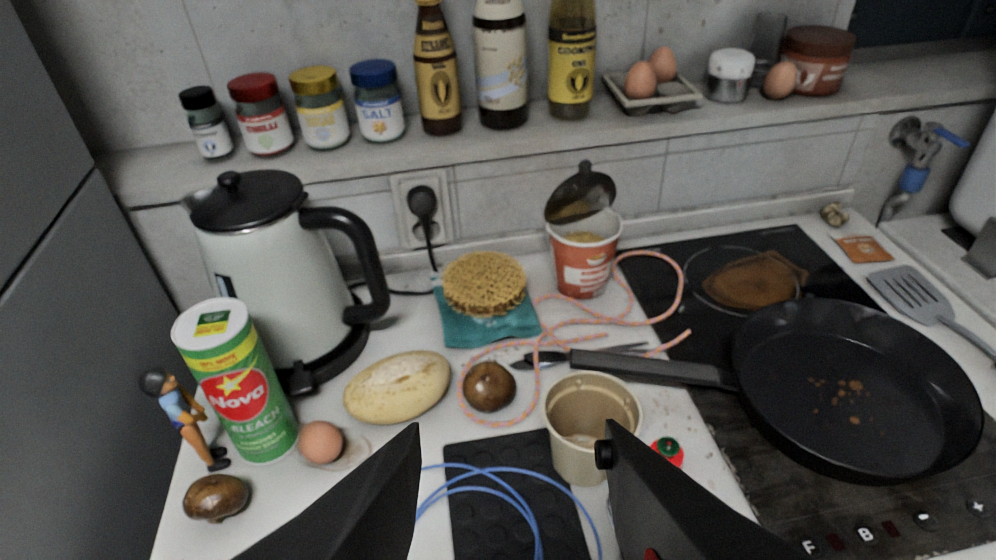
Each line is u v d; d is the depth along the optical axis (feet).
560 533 1.741
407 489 0.352
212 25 2.347
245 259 1.909
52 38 2.285
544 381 2.211
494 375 2.065
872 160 2.923
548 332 2.362
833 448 1.888
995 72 2.839
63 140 1.952
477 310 2.337
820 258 2.672
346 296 2.300
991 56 3.007
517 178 2.604
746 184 2.854
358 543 0.278
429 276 2.734
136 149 2.605
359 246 1.996
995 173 2.543
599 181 2.346
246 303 2.008
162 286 2.653
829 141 2.777
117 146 2.602
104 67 2.388
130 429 2.105
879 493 1.775
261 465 1.982
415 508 0.375
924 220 3.003
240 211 1.886
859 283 2.552
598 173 2.312
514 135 2.519
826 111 2.642
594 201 2.430
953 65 2.928
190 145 2.607
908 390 2.050
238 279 1.952
